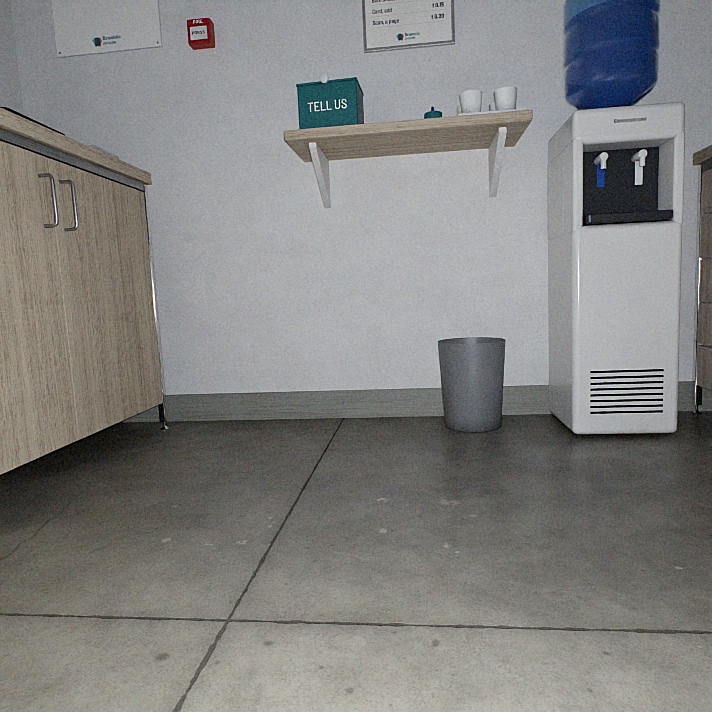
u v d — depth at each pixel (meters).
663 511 1.107
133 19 1.969
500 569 0.911
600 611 0.782
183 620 0.808
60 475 1.530
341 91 1.742
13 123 1.277
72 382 1.486
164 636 0.771
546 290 1.932
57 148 1.446
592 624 0.753
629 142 1.550
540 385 1.974
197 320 2.093
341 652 0.719
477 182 1.913
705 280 1.786
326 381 2.066
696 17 1.771
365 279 2.000
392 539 1.040
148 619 0.815
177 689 0.665
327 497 1.270
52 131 1.415
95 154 1.603
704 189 1.773
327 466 1.499
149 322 1.920
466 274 1.957
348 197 1.970
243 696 0.648
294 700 0.638
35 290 1.352
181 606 0.845
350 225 1.982
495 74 1.862
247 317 2.069
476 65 1.865
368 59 1.903
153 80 1.997
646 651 0.693
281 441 1.780
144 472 1.522
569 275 1.628
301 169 1.976
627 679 0.646
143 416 2.166
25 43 2.033
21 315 1.301
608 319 1.590
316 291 2.027
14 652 0.751
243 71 1.956
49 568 0.988
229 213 2.027
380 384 2.043
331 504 1.227
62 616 0.833
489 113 1.600
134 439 1.896
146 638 0.769
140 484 1.423
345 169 1.959
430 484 1.323
